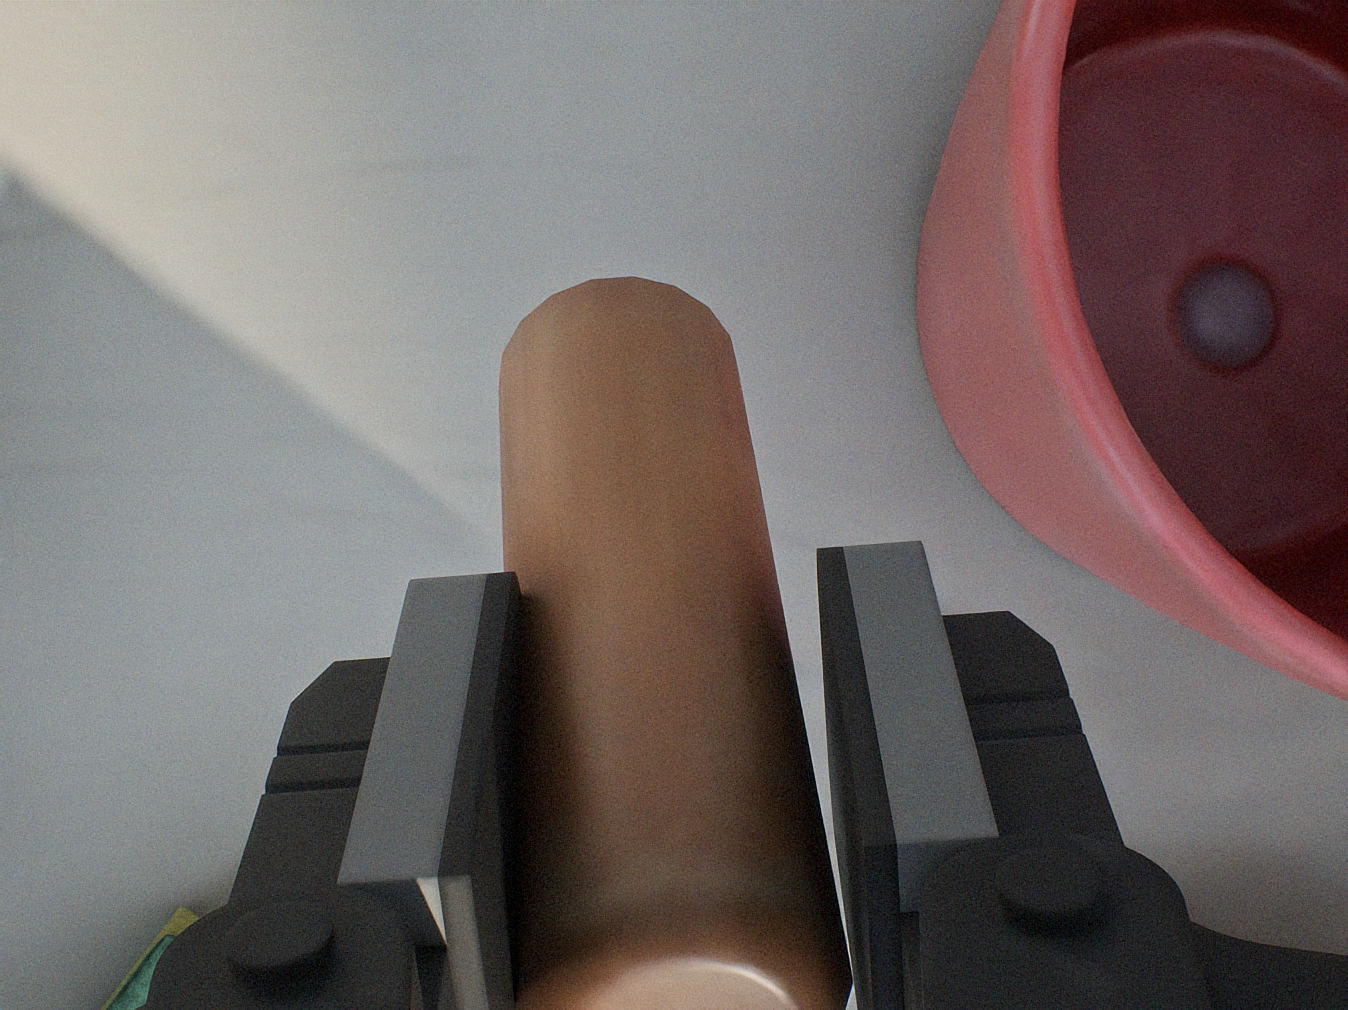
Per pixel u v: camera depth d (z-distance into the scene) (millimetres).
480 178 276
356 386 272
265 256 272
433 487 273
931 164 286
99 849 264
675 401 152
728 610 135
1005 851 102
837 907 122
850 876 124
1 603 264
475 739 118
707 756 123
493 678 124
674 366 156
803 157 283
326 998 96
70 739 265
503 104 277
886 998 109
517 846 127
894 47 286
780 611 141
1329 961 101
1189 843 285
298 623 269
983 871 101
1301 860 287
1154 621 286
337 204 273
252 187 272
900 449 282
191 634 267
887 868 106
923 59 286
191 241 270
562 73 279
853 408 282
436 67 276
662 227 280
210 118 272
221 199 271
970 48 287
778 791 124
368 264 274
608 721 126
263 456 270
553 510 144
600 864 118
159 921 265
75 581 266
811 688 279
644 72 280
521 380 160
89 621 266
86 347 268
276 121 273
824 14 285
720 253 280
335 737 128
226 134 272
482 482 274
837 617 128
